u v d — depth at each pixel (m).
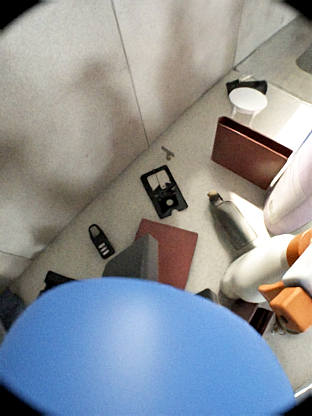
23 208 0.270
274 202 0.293
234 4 0.326
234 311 0.274
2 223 0.256
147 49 0.264
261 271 0.177
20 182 0.243
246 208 0.351
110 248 0.337
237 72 0.480
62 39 0.179
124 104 0.299
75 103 0.238
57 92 0.212
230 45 0.409
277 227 0.302
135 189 0.386
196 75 0.389
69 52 0.193
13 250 0.299
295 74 0.465
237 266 0.229
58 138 0.250
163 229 0.330
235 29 0.383
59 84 0.208
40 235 0.329
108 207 0.378
